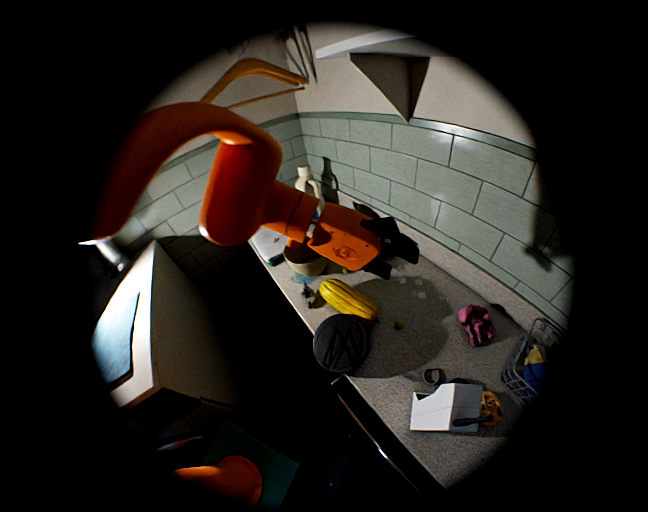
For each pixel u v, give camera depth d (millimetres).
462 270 578
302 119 848
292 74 558
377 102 506
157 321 473
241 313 1359
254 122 763
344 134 699
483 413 344
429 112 408
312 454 668
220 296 1172
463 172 430
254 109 728
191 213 819
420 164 522
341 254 321
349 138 692
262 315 1506
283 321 1642
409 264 690
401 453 917
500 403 347
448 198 508
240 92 651
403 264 694
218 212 196
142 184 96
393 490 783
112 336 412
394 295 616
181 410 406
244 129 145
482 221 454
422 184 556
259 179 198
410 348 498
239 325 1411
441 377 434
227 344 951
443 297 579
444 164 460
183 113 104
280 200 268
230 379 719
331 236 286
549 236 314
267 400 953
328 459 944
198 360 577
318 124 782
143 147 89
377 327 554
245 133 149
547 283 358
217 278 1094
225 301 1217
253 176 191
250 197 202
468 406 202
